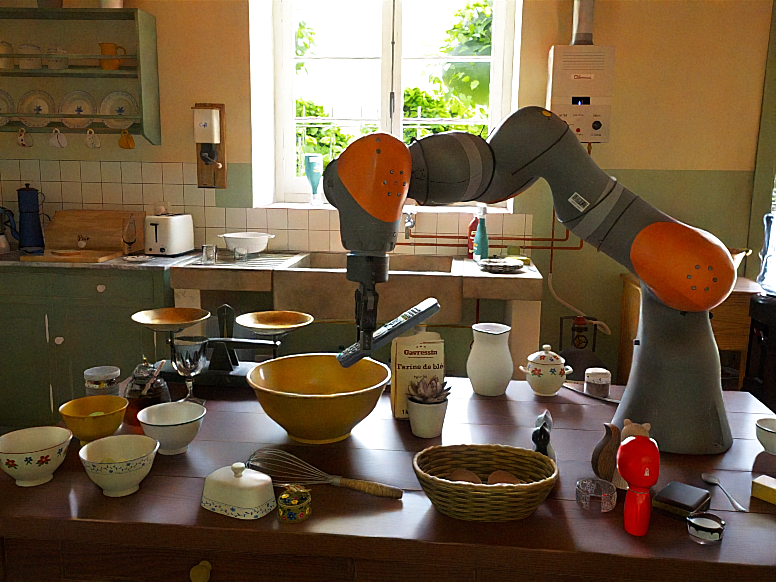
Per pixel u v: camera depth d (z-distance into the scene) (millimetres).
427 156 1331
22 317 3280
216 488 1192
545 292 3611
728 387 3221
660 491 1229
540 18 3400
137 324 3235
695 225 3484
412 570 1170
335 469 1363
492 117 3908
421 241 3624
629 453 1113
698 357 1468
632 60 3389
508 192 1503
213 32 3565
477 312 3621
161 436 1387
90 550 1223
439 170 1325
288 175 4075
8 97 3707
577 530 1155
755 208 3431
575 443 1507
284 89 3997
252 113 3621
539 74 3441
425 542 1115
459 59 3882
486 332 1765
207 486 1204
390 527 1154
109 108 3664
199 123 3534
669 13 3340
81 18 3581
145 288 3196
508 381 1801
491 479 1249
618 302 3583
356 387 1630
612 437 1296
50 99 3685
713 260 1387
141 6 3580
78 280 3222
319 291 3099
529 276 3019
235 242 3420
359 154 1207
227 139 3646
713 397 1480
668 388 1477
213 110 3522
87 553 1225
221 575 1206
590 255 3558
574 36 3281
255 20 3628
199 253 3573
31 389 3340
